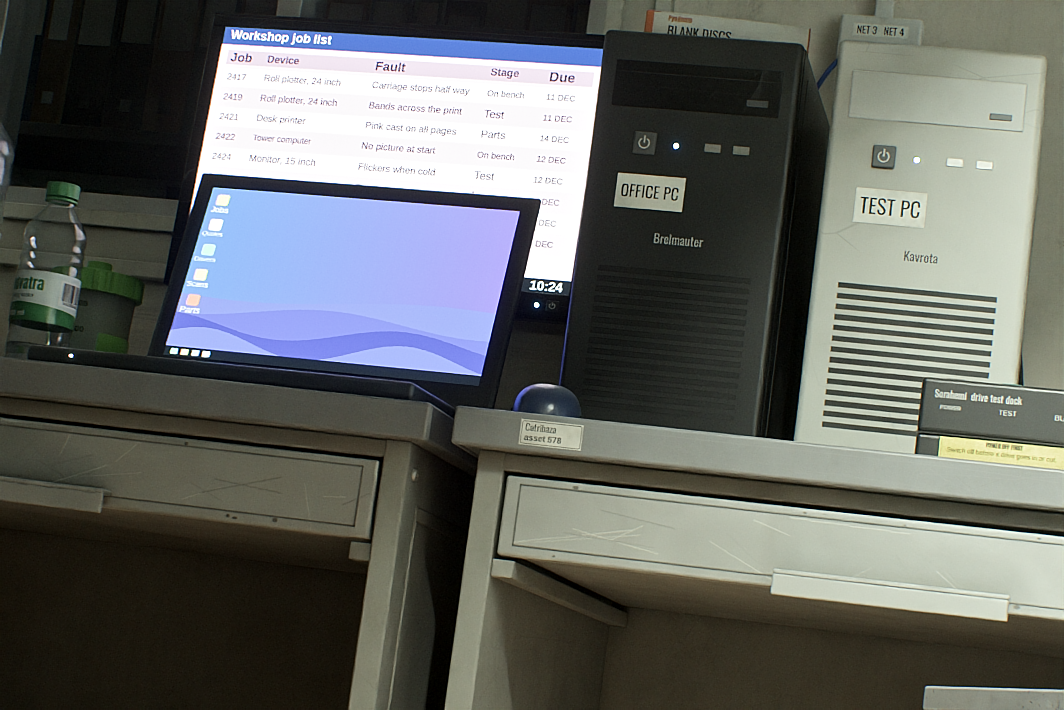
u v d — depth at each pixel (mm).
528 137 2428
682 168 2107
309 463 1966
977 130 2040
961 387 1883
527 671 2096
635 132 2119
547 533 1916
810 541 1873
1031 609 1829
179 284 2315
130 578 2575
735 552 1883
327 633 2520
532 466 1929
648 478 1908
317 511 1958
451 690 1910
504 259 2260
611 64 2137
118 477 1998
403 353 2232
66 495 1981
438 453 2016
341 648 2514
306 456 1968
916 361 2016
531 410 1978
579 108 2423
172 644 2552
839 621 2231
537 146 2423
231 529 2102
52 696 2569
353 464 1958
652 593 2188
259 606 2540
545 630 2153
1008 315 2008
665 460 1882
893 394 2015
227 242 2327
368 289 2272
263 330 2272
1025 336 2559
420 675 2051
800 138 2140
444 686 2136
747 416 2057
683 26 2204
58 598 2587
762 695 2417
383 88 2478
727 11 2689
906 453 1846
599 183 2120
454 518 2113
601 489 1914
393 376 2222
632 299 2095
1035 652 2311
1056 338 2551
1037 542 1837
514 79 2447
